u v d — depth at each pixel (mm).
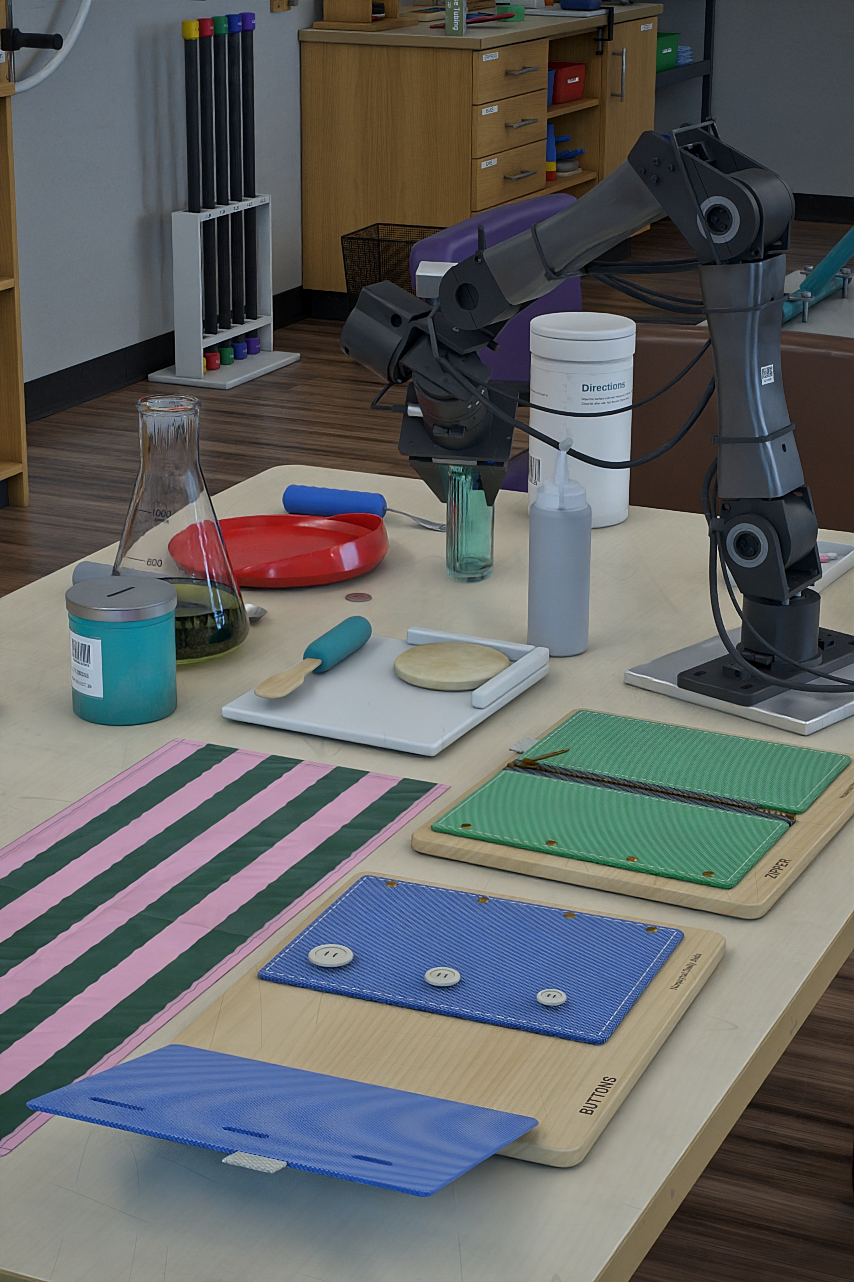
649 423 3006
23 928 1614
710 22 9123
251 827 1778
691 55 9270
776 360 2026
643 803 1783
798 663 1981
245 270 6741
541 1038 1448
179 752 1918
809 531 2046
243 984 1511
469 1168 1240
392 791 1845
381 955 1542
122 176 6365
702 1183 2737
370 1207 1296
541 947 1555
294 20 7097
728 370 2001
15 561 4983
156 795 1834
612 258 8317
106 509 5359
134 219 6448
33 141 5973
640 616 2256
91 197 6244
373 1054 1427
